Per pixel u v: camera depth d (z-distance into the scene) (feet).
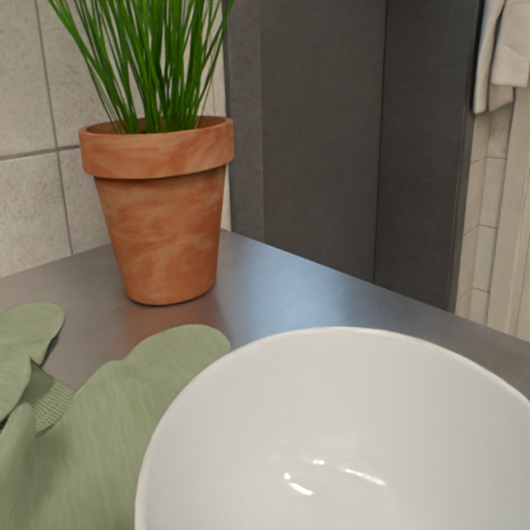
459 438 0.628
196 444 0.594
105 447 0.865
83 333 1.263
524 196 4.981
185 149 1.209
